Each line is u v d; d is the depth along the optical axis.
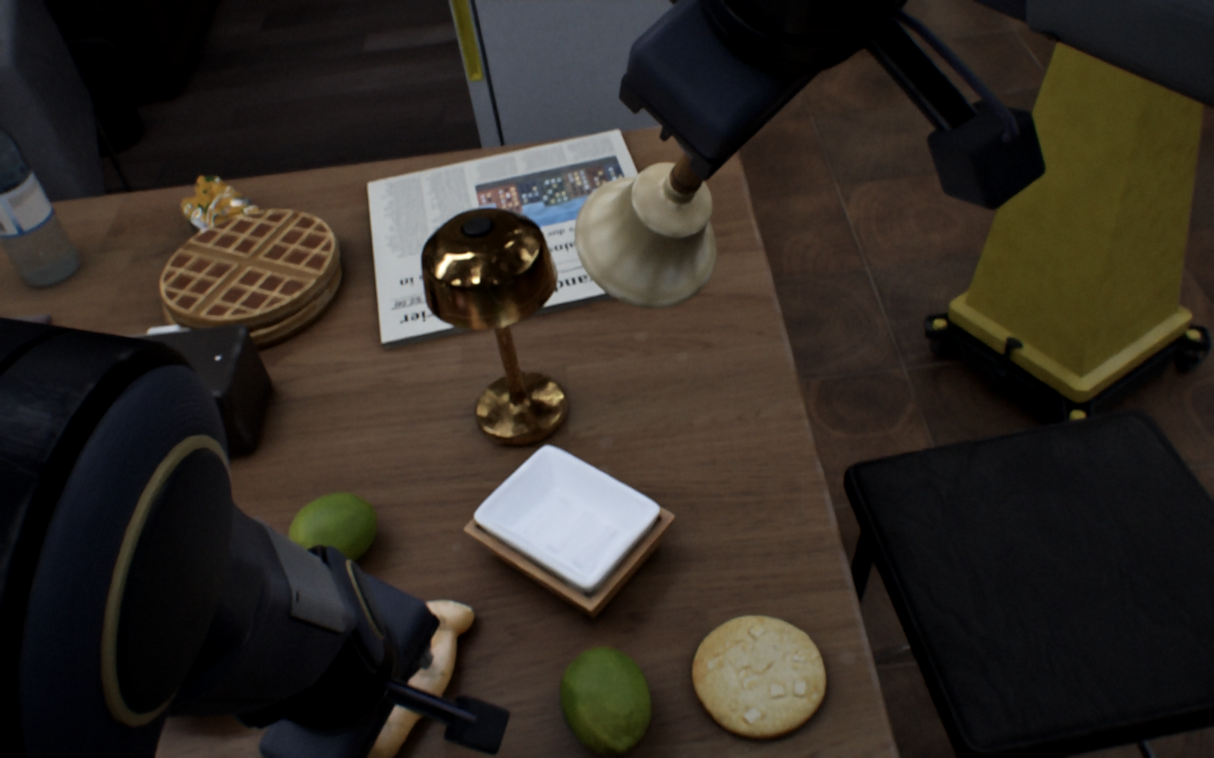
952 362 2.165
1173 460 1.136
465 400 0.950
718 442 0.881
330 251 1.069
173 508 0.208
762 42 0.334
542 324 1.012
